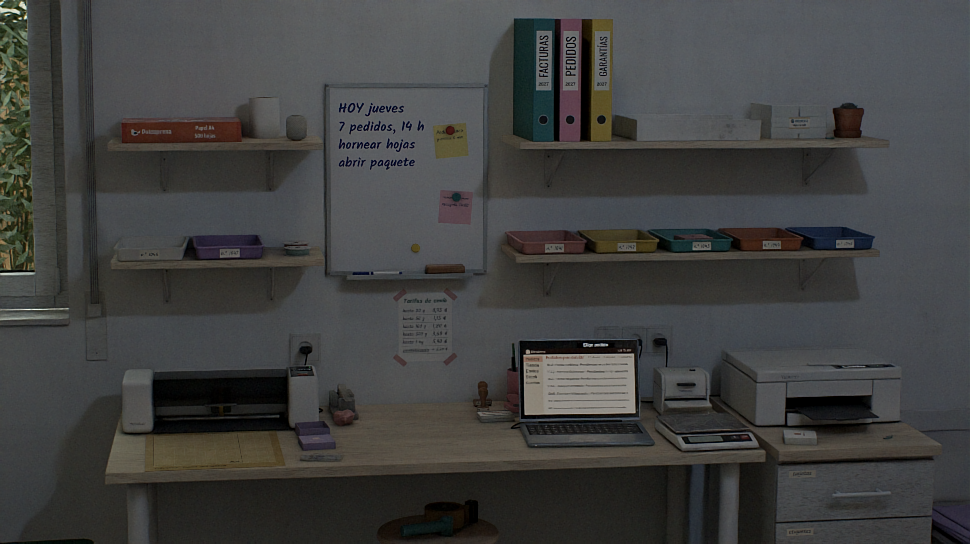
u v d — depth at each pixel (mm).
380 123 4629
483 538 4378
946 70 4855
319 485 4759
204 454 4172
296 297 4673
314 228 4653
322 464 4093
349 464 4094
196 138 4345
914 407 4989
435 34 4626
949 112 4875
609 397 4496
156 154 4562
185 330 4641
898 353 4957
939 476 4986
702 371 4631
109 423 4647
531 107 4424
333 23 4582
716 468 4810
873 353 4711
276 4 4552
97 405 4635
